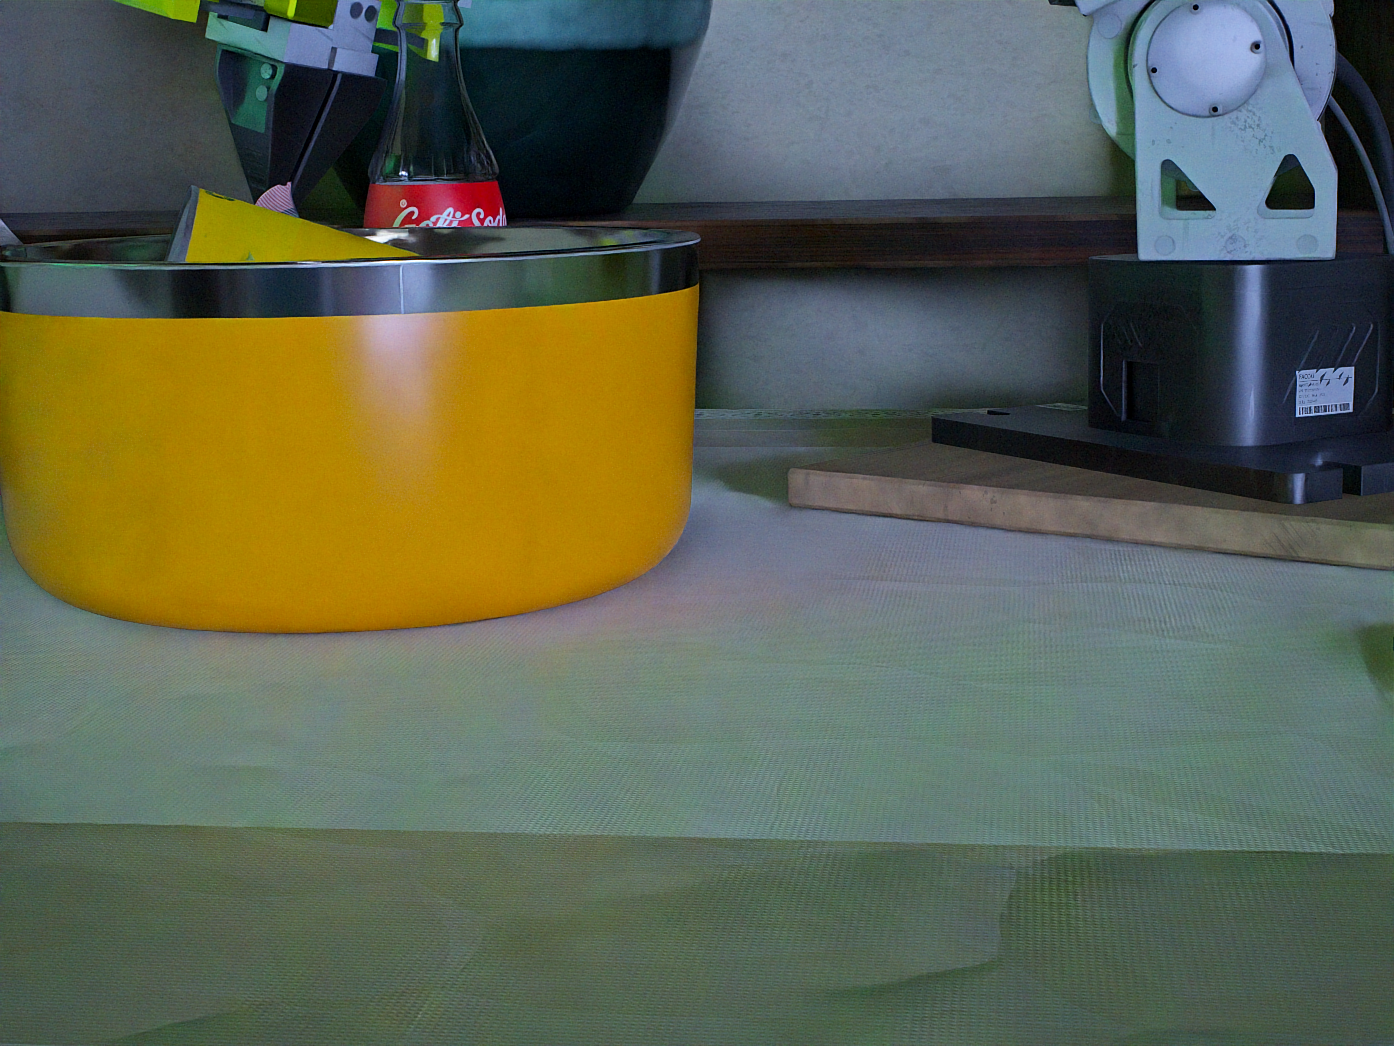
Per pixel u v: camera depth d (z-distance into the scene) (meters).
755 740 0.483
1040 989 0.339
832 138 1.362
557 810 0.436
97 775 0.466
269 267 0.555
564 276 0.580
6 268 0.589
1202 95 0.731
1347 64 0.845
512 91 1.127
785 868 0.398
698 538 0.722
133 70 1.414
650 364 0.611
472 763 0.469
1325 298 0.743
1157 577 0.646
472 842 0.417
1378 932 0.360
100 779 0.463
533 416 0.581
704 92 1.368
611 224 1.118
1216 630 0.578
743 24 1.358
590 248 0.587
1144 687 0.521
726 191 1.375
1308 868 0.393
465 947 0.361
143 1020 0.334
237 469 0.566
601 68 1.139
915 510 0.740
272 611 0.577
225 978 0.350
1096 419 0.786
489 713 0.510
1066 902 0.377
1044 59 1.337
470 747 0.482
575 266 0.582
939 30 1.343
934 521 0.738
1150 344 0.759
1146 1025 0.325
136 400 0.569
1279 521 0.661
